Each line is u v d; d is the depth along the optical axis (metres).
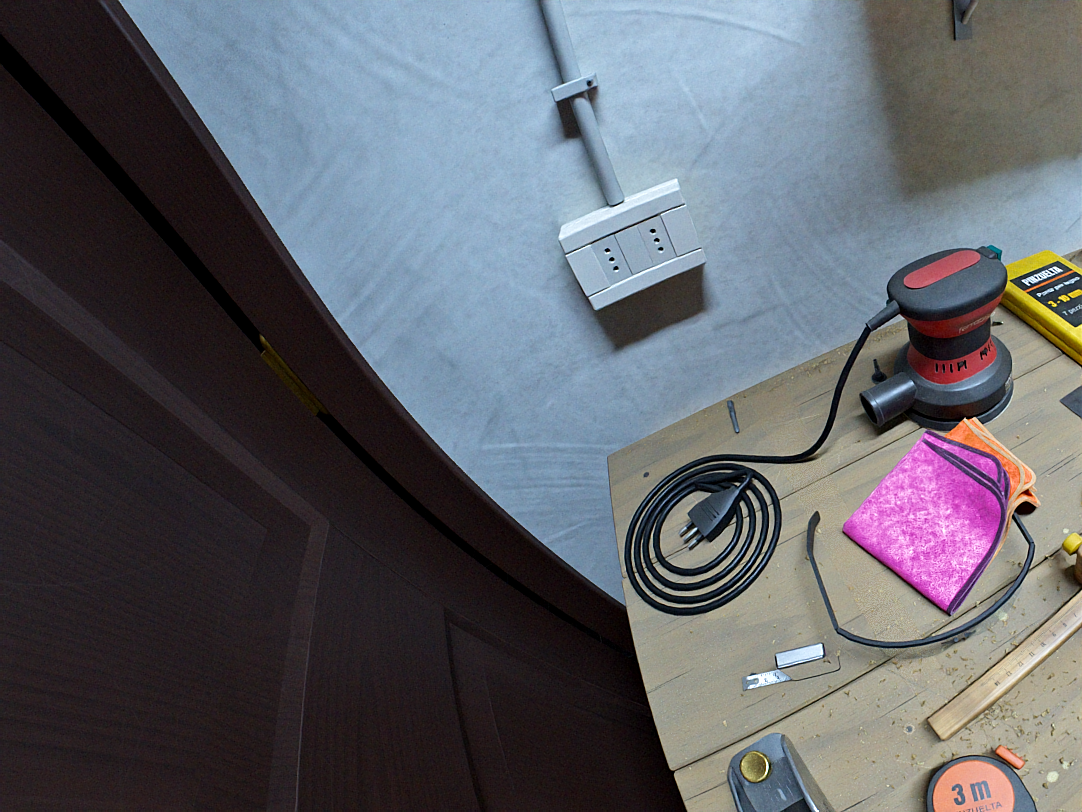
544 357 0.386
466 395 0.344
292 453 0.175
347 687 0.140
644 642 0.317
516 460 0.416
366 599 0.202
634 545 0.374
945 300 0.389
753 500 0.419
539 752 0.308
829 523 0.403
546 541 0.489
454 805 0.166
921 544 0.368
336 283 0.207
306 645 0.124
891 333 0.585
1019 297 0.579
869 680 0.309
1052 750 0.271
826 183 0.477
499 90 0.242
